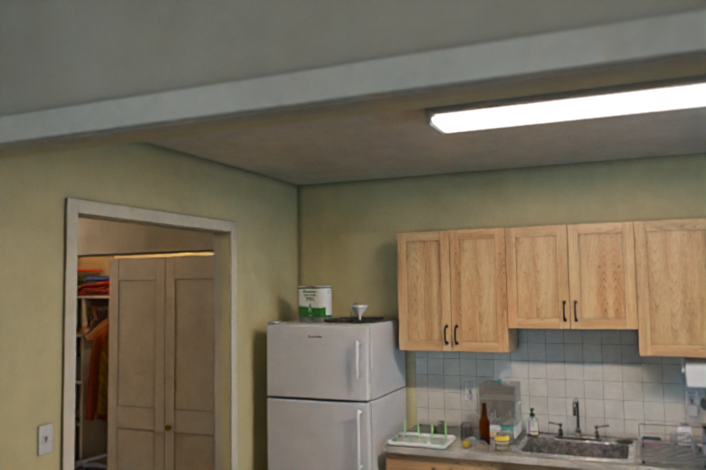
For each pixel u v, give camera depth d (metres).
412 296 4.212
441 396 4.425
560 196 4.222
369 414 3.879
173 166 3.617
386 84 1.190
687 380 3.630
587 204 4.157
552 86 1.156
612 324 3.750
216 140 3.389
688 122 3.163
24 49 1.557
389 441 3.907
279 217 4.661
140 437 4.404
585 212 4.158
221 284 4.078
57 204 2.882
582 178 4.178
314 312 4.291
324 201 4.848
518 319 3.947
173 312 4.358
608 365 4.048
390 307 4.605
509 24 1.127
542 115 2.707
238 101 1.307
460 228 4.453
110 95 1.449
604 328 3.764
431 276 4.174
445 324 4.112
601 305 3.785
